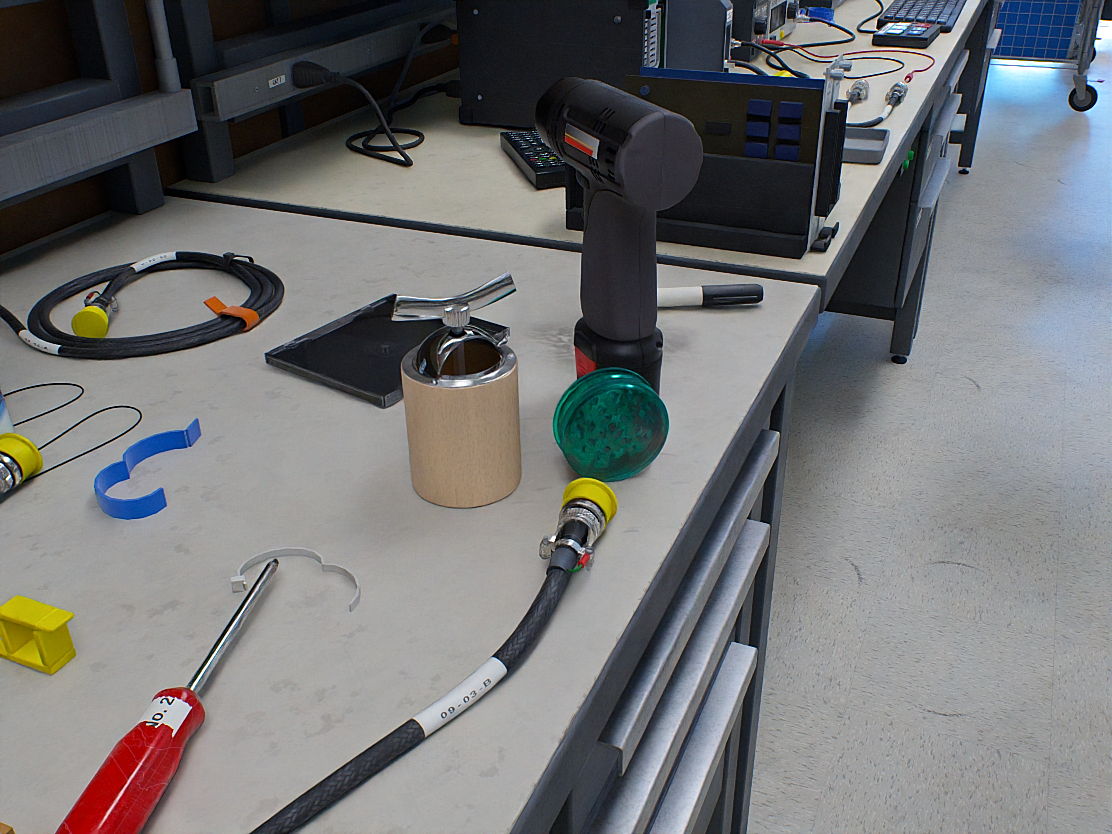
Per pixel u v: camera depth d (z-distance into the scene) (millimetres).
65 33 1065
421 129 1414
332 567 579
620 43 1288
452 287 933
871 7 2242
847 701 1727
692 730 931
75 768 462
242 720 485
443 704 478
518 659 505
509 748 468
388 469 672
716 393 753
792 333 841
